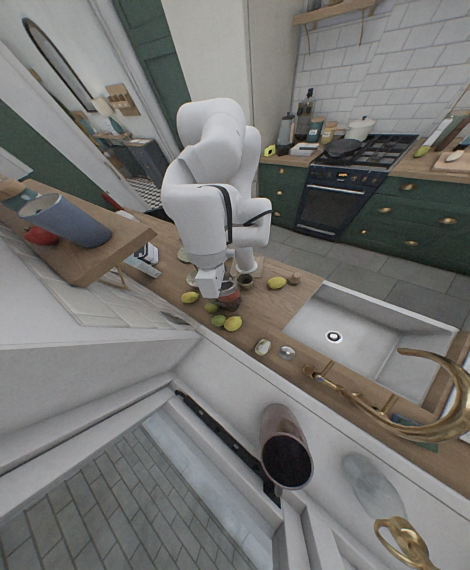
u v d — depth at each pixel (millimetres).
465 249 1226
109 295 367
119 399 286
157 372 396
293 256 1863
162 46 1061
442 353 555
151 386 362
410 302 1405
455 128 910
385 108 1090
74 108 2758
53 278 282
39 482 164
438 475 406
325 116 1273
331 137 1254
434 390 500
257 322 680
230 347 473
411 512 282
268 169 1458
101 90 2145
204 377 446
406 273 1536
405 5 785
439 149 1000
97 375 220
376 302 673
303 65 1106
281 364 588
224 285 441
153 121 1540
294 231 2054
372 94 1067
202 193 172
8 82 933
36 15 1714
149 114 1493
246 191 463
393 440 449
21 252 320
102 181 1506
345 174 1162
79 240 293
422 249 1391
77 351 167
